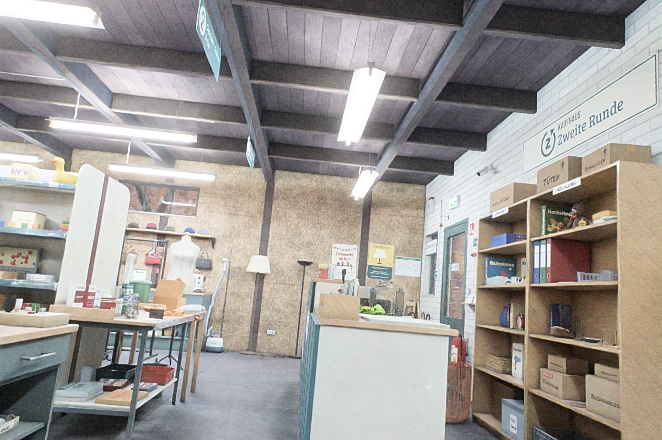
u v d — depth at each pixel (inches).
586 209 124.55
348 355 80.51
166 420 135.07
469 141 213.98
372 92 138.21
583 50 141.62
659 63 110.98
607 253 120.84
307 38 148.10
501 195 162.60
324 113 207.84
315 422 78.46
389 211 313.20
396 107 194.47
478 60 152.17
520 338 162.55
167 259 298.71
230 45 140.76
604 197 124.30
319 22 138.86
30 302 134.07
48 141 277.54
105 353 212.59
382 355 80.88
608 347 100.47
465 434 148.93
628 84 120.45
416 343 81.59
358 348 80.80
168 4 137.07
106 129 197.47
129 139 250.04
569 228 128.49
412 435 79.16
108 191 144.73
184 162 309.25
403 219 312.97
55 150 285.61
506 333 170.76
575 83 145.66
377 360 80.70
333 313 82.84
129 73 185.70
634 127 117.09
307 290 301.43
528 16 123.28
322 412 78.78
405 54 152.36
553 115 157.07
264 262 288.31
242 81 164.48
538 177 136.86
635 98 117.27
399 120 208.12
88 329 140.64
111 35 157.83
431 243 291.44
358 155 257.04
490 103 168.17
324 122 210.85
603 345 107.10
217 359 252.36
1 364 61.47
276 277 301.43
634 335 94.42
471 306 206.38
